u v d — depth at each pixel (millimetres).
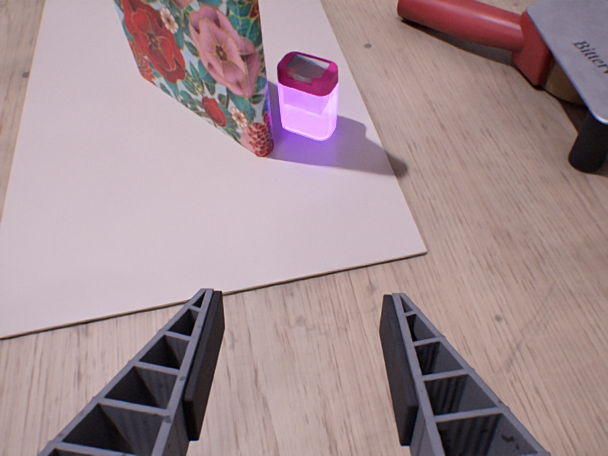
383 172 336
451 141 356
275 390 255
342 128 362
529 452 73
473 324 273
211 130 364
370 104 382
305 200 323
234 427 245
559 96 375
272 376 259
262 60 284
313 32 434
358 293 287
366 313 279
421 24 431
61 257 302
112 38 438
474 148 351
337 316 278
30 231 315
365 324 275
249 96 299
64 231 314
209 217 317
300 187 330
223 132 361
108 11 464
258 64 283
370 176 334
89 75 407
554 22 348
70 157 352
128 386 86
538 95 383
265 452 238
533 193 326
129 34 365
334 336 271
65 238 311
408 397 82
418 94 387
